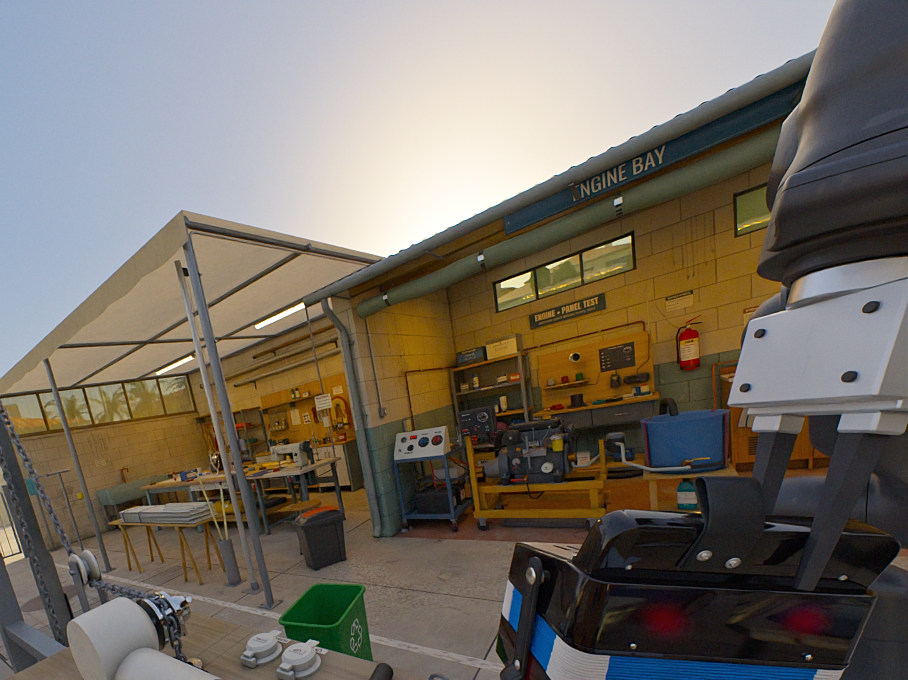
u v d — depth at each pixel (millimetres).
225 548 3623
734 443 3752
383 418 4056
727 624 262
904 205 187
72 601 4187
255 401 8405
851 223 204
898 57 200
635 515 257
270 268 3934
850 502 229
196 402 9682
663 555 257
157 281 3575
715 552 249
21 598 4680
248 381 8246
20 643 1507
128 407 8479
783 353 253
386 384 4135
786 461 267
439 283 3172
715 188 3801
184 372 9462
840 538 241
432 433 3830
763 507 239
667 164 2250
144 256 2937
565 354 4722
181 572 4375
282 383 7811
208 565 4228
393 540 3960
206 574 4136
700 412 2945
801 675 268
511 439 3431
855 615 254
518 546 360
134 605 863
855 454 223
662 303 4221
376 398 3971
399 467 4242
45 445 7257
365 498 6042
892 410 211
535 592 316
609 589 263
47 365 4645
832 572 253
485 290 5222
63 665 1094
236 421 8941
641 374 4269
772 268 255
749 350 275
